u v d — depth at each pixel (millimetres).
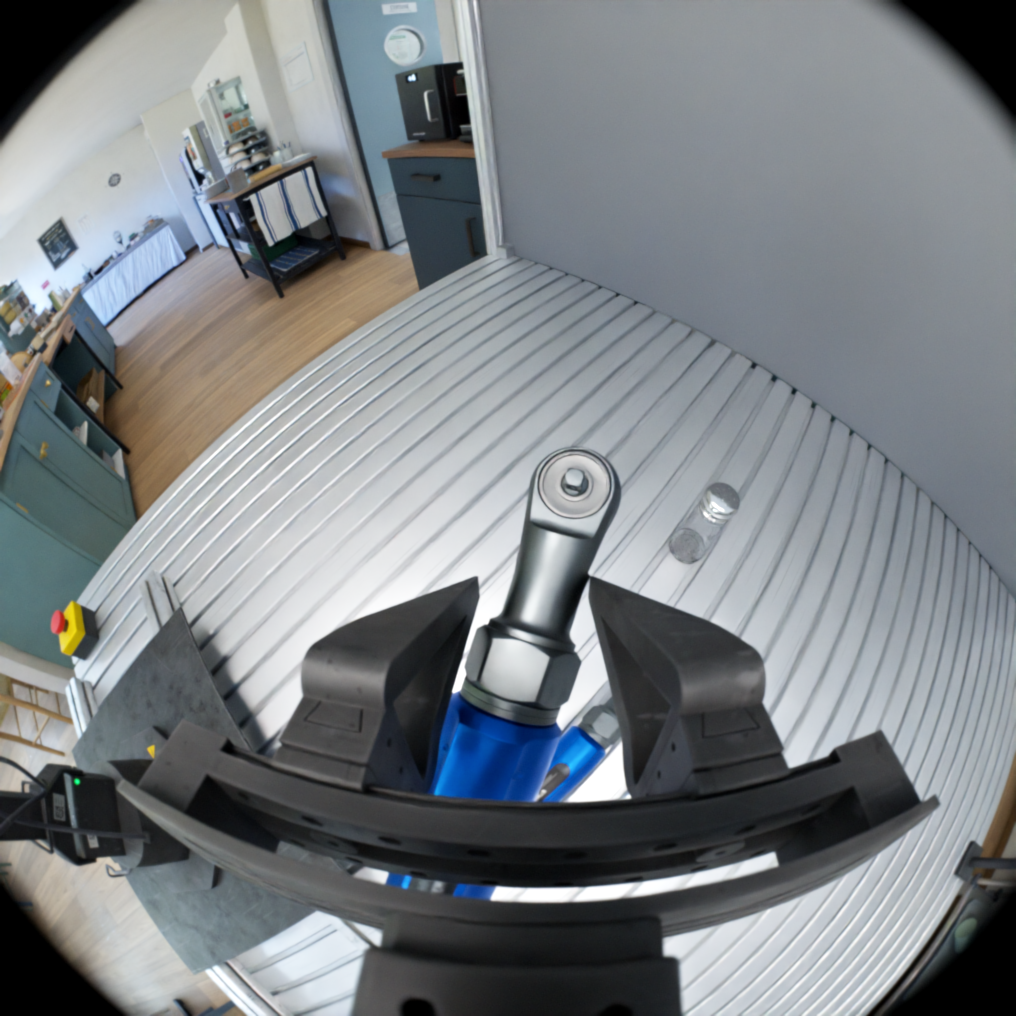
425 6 1023
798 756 283
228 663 380
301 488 497
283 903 205
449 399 552
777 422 509
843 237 302
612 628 110
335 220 2428
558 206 599
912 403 360
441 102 788
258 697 360
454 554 434
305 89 1347
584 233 613
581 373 562
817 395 500
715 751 54
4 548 477
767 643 352
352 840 53
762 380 539
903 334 316
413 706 99
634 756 87
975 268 164
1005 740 171
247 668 377
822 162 247
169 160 2310
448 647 116
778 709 314
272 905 201
